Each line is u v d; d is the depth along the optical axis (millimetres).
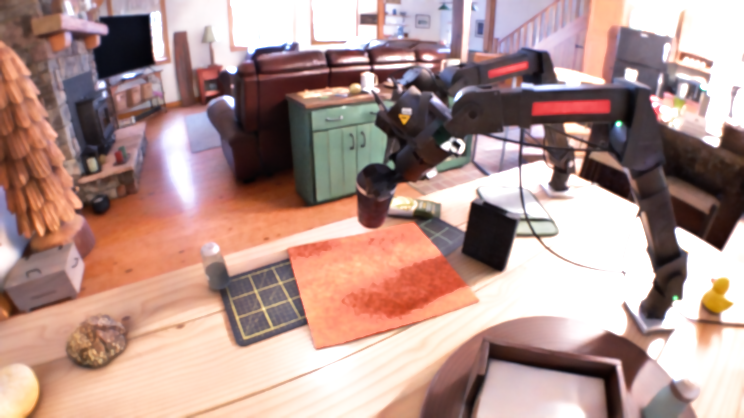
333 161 2210
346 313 550
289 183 2709
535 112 408
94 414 335
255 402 401
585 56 4252
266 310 552
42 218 1466
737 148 1030
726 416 299
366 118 2193
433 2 10068
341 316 545
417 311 557
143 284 585
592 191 979
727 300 457
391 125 509
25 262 1347
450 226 789
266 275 631
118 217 2206
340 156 2221
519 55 702
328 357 477
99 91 2719
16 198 1321
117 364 417
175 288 585
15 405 272
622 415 259
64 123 1977
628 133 360
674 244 411
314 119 2003
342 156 2229
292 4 5951
